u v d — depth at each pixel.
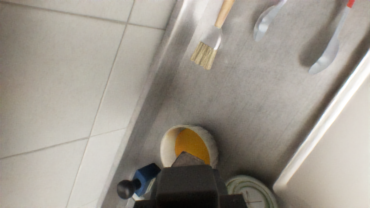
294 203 0.371
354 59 0.320
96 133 0.445
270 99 0.387
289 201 0.372
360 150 0.322
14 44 0.264
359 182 0.326
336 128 0.336
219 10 0.421
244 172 0.424
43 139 0.365
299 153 0.359
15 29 0.256
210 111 0.451
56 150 0.397
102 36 0.339
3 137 0.316
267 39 0.381
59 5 0.275
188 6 0.400
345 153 0.332
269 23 0.376
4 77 0.275
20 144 0.341
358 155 0.324
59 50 0.305
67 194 0.485
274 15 0.368
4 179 0.354
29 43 0.275
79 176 0.481
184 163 0.219
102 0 0.309
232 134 0.430
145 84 0.453
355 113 0.322
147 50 0.420
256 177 0.413
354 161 0.327
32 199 0.421
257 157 0.408
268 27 0.378
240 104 0.417
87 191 0.531
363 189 0.324
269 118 0.391
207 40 0.423
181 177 0.145
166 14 0.404
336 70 0.333
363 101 0.315
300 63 0.358
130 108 0.477
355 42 0.317
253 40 0.393
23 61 0.281
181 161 0.219
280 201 0.393
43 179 0.413
